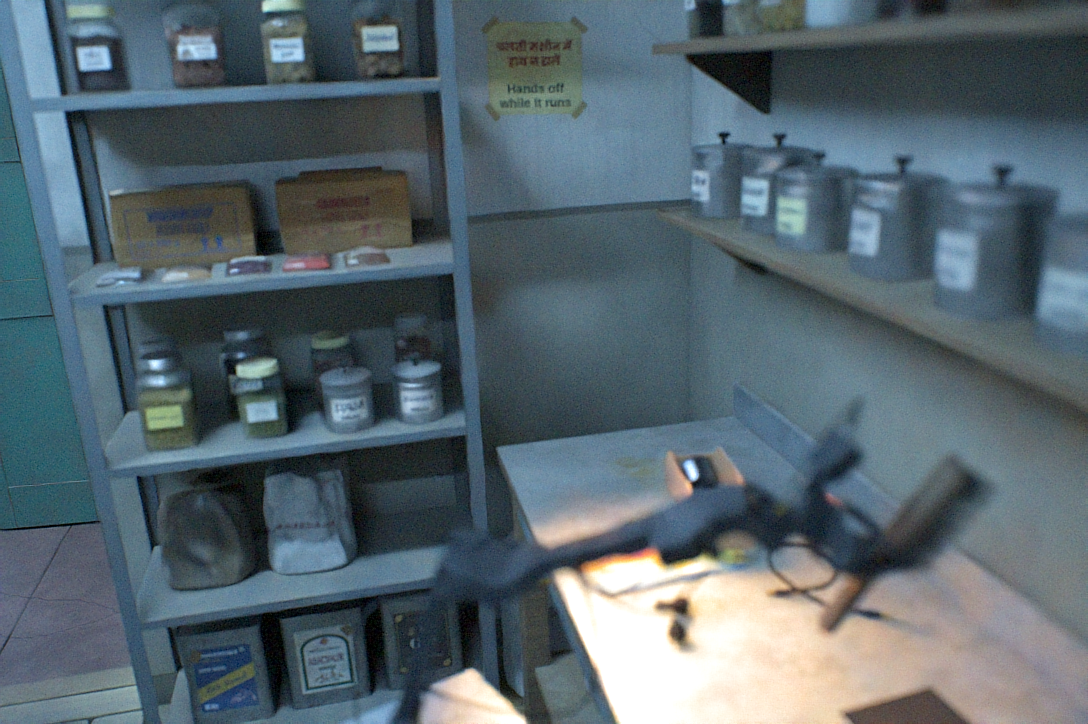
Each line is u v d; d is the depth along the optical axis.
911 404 1.552
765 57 1.890
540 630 2.229
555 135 2.302
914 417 1.548
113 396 2.244
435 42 2.131
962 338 1.045
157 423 1.958
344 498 2.201
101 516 1.940
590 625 1.449
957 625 1.405
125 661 2.720
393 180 2.078
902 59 1.472
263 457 1.987
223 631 2.179
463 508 2.503
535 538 1.761
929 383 1.496
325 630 2.254
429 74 2.180
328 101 2.156
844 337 1.744
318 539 2.188
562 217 2.369
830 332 1.794
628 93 2.312
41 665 2.716
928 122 1.425
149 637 2.454
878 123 1.558
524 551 1.078
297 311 2.286
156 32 2.030
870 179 1.297
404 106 2.199
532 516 1.808
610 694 1.288
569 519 1.790
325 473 2.166
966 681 1.279
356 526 2.429
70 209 2.097
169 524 2.123
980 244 1.075
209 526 2.112
